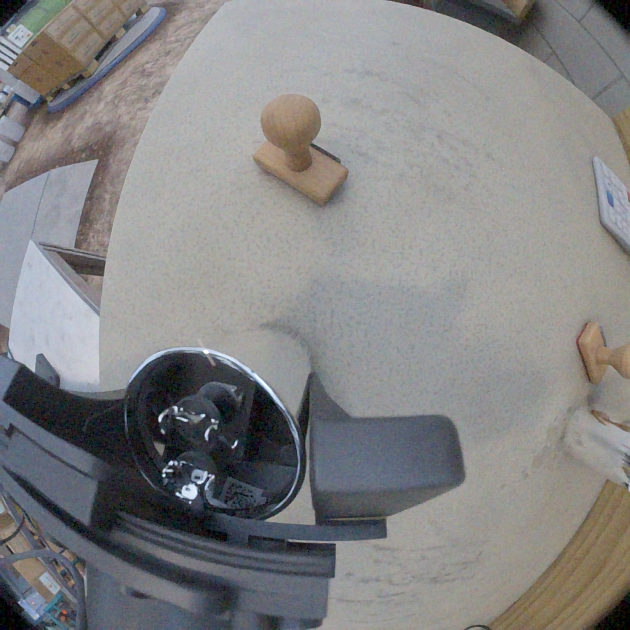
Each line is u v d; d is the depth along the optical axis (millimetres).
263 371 78
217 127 183
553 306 172
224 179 183
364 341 181
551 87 160
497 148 171
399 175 177
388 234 179
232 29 179
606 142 156
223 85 182
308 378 124
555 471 174
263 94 180
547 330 173
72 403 53
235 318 185
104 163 1122
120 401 75
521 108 167
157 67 1096
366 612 188
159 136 185
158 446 78
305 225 181
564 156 166
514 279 174
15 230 1100
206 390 76
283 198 182
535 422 175
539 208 171
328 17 174
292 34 177
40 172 1163
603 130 154
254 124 181
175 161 185
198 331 187
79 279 315
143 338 189
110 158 1120
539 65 158
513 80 165
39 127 1173
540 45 269
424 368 180
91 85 1113
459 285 177
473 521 180
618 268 164
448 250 177
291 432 75
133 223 188
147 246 187
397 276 179
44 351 277
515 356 176
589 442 132
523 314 175
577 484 171
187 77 183
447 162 175
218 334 186
